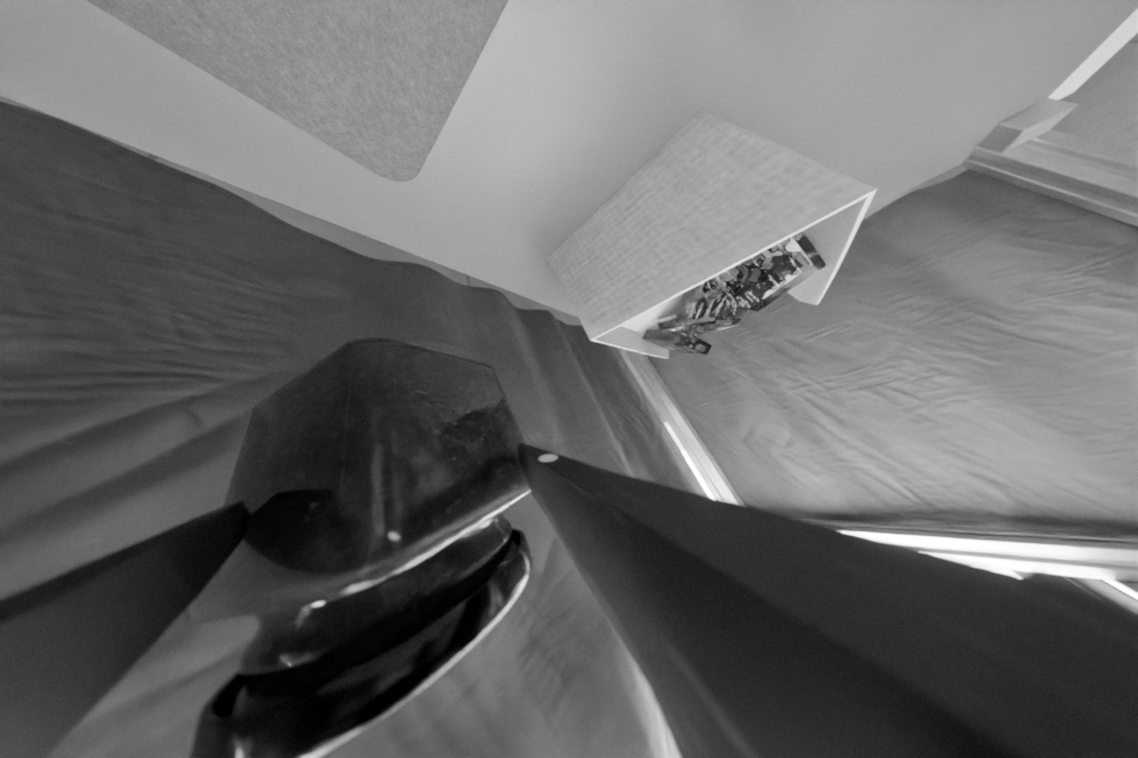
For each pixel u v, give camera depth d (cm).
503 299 41.3
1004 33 21.7
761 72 20.6
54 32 12.5
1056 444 29.8
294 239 23.5
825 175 15.8
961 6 19.3
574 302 31.3
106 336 12.0
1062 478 29.5
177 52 13.7
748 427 50.8
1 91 13.8
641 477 40.6
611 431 42.4
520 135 21.1
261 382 15.9
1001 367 33.1
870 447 40.3
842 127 26.9
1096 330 29.8
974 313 35.6
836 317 44.5
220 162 18.6
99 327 12.0
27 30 12.3
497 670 14.7
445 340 27.5
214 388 14.1
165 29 13.0
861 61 21.4
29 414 9.7
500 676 14.7
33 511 8.8
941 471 35.6
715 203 20.4
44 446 9.6
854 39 19.8
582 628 19.5
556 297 47.8
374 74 16.0
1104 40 24.2
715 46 18.4
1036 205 34.0
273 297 19.2
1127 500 27.0
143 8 12.3
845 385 43.4
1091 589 87.7
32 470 9.2
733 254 19.0
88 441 10.3
